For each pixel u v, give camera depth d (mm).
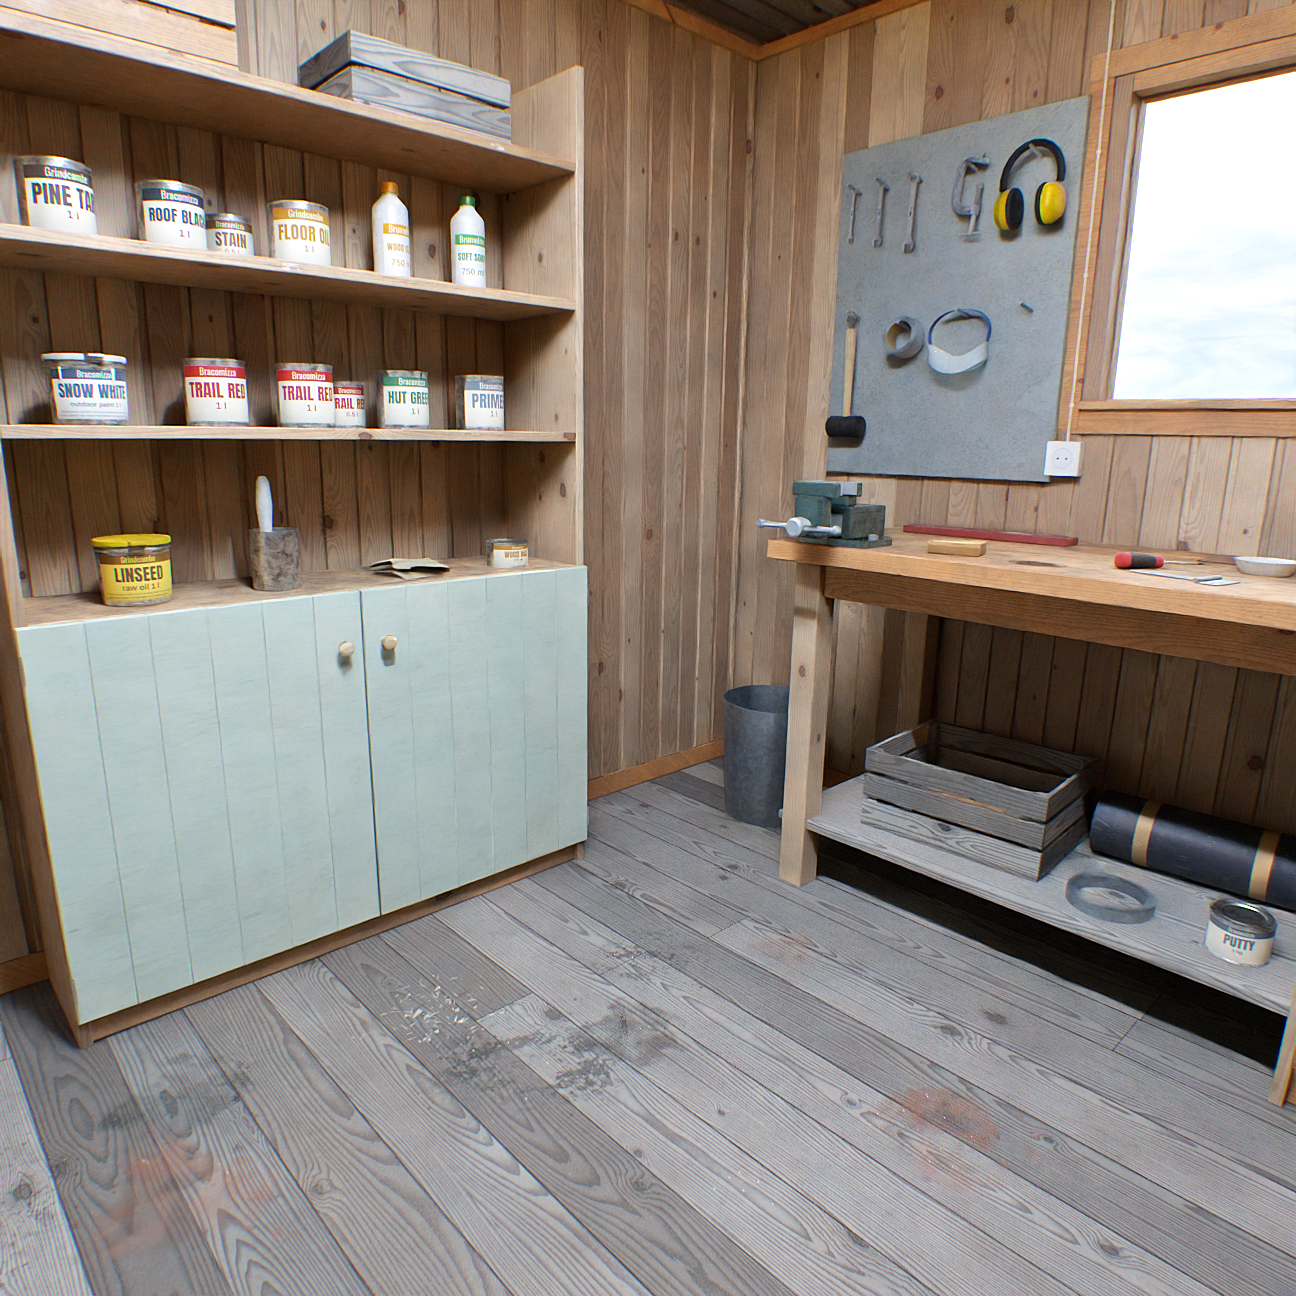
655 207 2536
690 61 2524
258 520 1760
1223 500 1973
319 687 1776
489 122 1834
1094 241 2077
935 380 2412
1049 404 2200
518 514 2345
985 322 2286
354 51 1622
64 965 1576
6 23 1261
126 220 1665
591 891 2221
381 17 1915
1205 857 1854
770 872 2333
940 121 2310
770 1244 1237
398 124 1691
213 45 1464
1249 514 1937
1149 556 1700
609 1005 1771
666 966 1907
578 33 2266
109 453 1726
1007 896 1855
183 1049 1612
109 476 1733
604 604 2681
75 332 1643
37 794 1481
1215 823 1875
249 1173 1340
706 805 2758
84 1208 1265
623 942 1996
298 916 1833
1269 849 1788
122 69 1420
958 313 2335
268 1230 1241
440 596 1928
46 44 1320
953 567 1765
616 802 2770
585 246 2397
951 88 2275
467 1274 1183
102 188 1628
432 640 1934
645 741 2913
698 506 2882
